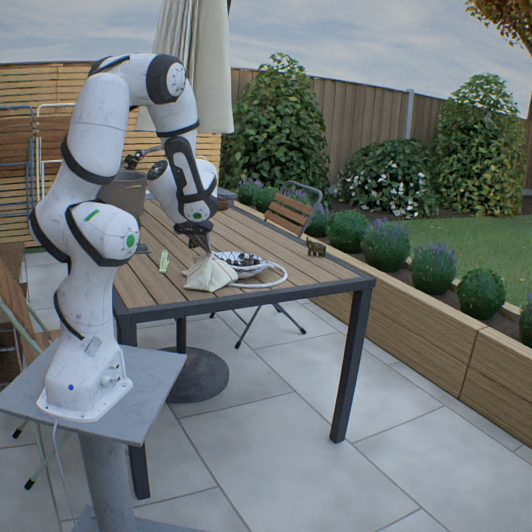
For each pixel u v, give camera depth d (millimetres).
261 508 1527
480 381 2104
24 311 1376
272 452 1829
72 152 796
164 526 1388
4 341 2123
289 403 2171
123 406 892
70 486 1508
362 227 3206
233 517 1475
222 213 2463
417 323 2469
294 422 2032
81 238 786
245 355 2575
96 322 879
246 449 1836
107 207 812
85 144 790
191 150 1067
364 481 1680
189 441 1854
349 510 1531
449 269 2560
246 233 2124
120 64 856
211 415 2038
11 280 1483
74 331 868
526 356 1865
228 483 1638
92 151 795
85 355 870
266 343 2723
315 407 2151
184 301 1380
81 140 790
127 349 1108
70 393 831
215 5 1704
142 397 930
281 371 2442
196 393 2110
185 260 1722
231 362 2493
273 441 1897
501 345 1986
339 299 3070
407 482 1671
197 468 1702
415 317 2479
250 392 2238
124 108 823
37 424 1812
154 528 1373
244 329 2872
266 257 1820
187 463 1723
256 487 1629
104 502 1028
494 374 2027
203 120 1778
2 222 3675
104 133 798
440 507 1530
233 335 2787
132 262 1661
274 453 1824
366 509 1535
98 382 871
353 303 1720
